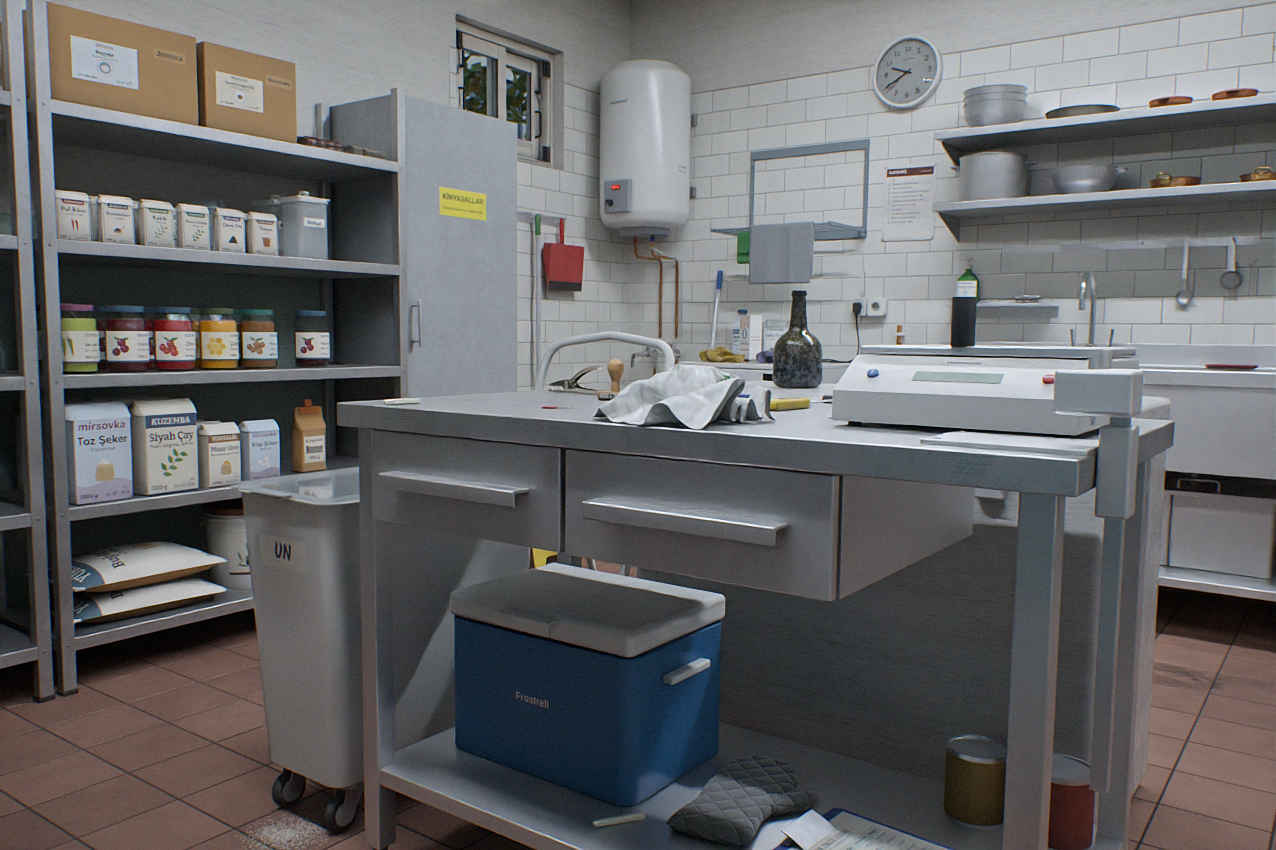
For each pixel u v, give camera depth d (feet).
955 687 6.122
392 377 11.889
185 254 9.355
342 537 6.050
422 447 5.333
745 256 15.258
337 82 12.310
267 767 7.351
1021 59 13.280
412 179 11.690
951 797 5.264
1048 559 3.519
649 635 5.391
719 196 16.149
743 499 4.185
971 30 13.643
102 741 7.784
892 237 14.480
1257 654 10.210
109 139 9.491
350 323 12.276
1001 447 3.619
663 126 15.335
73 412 8.764
